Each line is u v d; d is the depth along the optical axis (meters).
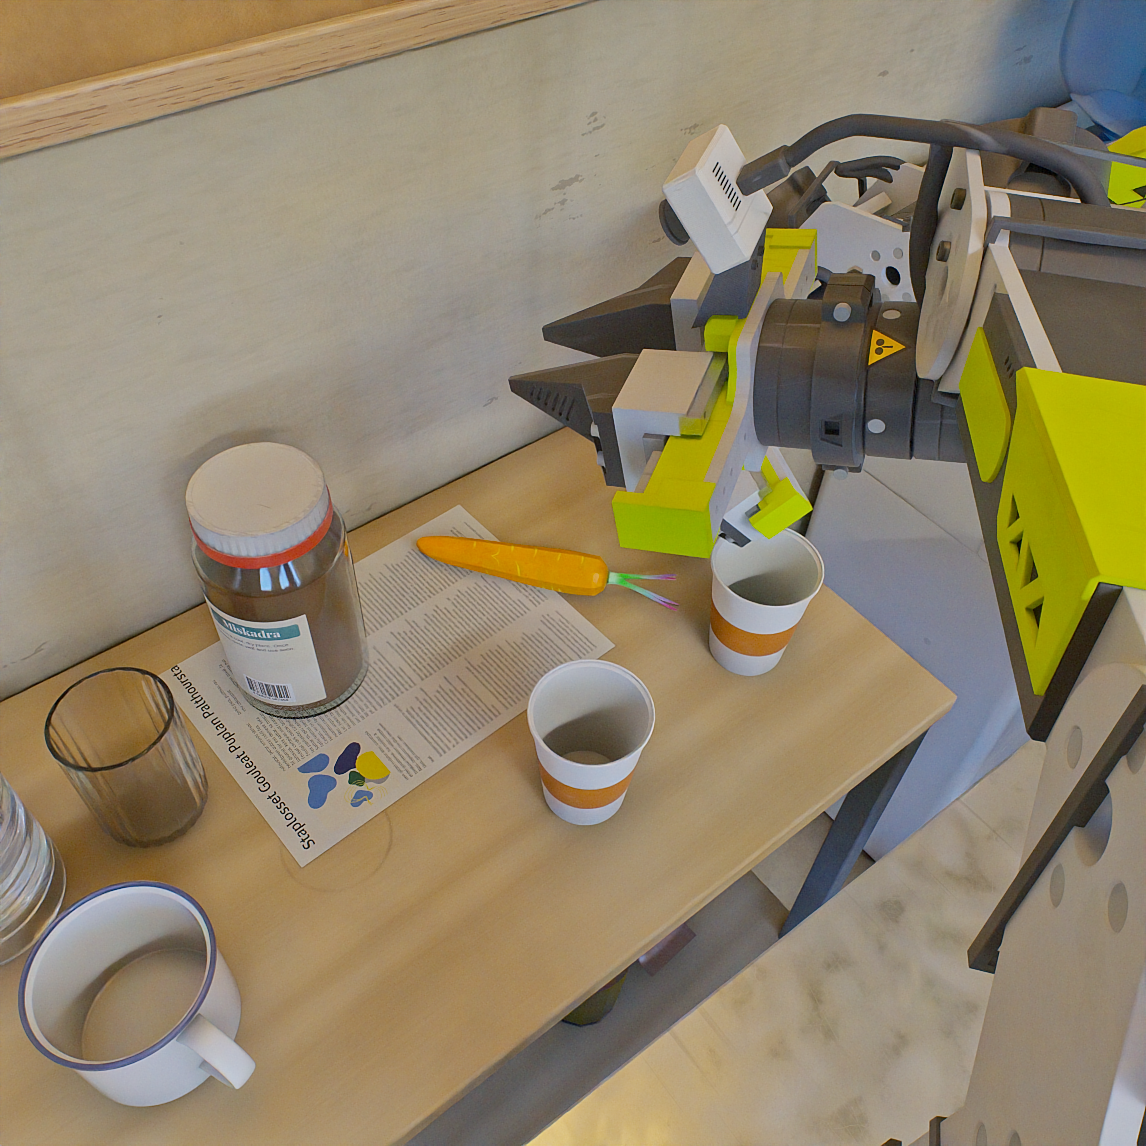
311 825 0.625
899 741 0.683
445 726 0.674
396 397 0.733
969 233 0.283
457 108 0.616
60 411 0.577
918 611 1.203
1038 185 0.355
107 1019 0.546
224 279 0.590
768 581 0.714
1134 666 0.136
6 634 0.649
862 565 1.245
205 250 0.571
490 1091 0.938
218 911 0.589
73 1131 0.514
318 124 0.567
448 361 0.743
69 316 0.546
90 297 0.547
